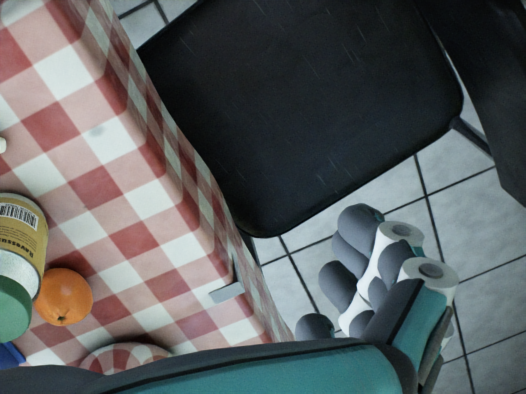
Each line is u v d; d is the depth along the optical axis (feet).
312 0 2.364
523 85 1.525
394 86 2.631
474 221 5.193
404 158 2.935
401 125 2.764
